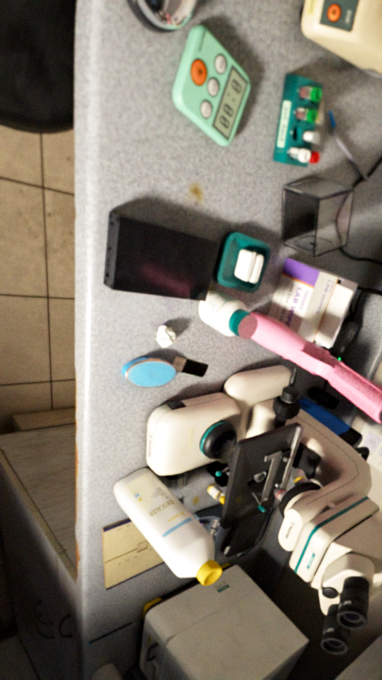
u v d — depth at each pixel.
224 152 0.498
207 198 0.519
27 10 0.500
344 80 0.545
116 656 1.126
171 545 0.634
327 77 0.527
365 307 0.875
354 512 0.582
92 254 0.471
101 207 0.447
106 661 1.104
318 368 0.587
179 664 0.961
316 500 0.595
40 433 1.399
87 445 0.633
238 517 0.716
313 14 0.431
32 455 1.297
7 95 0.544
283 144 0.526
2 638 2.060
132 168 0.444
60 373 1.460
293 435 0.670
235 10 0.417
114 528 0.782
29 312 1.271
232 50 0.438
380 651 1.048
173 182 0.481
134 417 0.660
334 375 0.576
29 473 1.227
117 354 0.571
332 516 0.565
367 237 0.769
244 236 0.572
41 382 1.436
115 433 0.654
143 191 0.465
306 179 0.601
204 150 0.482
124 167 0.438
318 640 1.303
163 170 0.465
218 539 1.004
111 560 0.837
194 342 0.649
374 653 1.038
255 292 0.669
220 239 0.568
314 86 0.499
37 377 1.413
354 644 1.192
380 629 1.106
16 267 1.176
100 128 0.404
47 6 0.510
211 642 1.001
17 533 1.334
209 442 0.711
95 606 0.911
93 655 1.037
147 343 0.592
